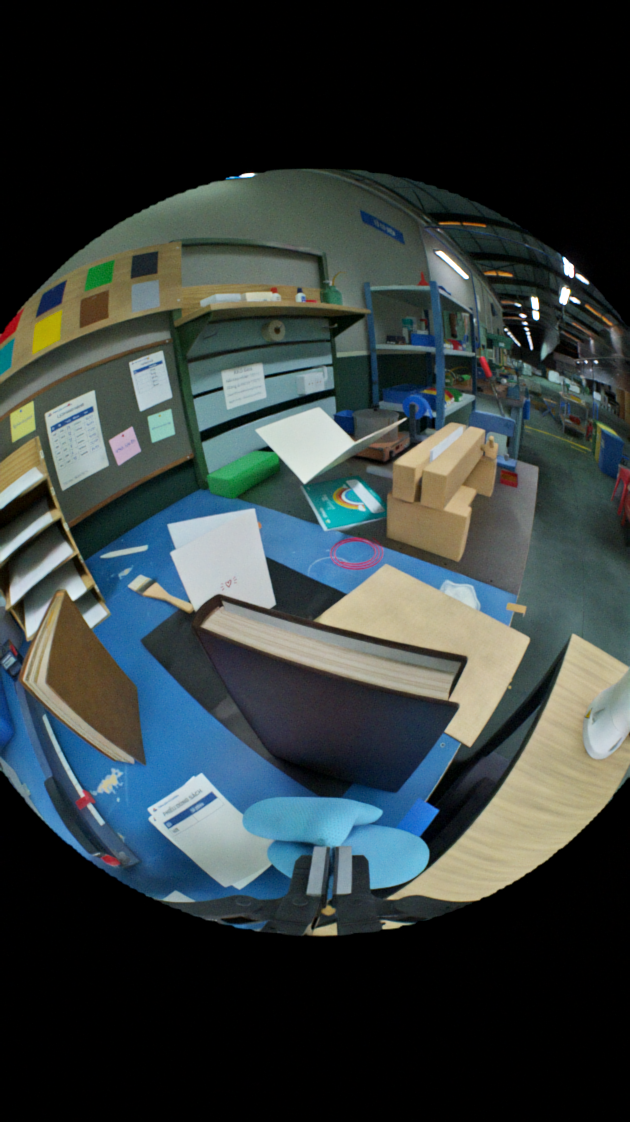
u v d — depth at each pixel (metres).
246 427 0.995
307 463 0.727
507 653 0.398
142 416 0.704
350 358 1.356
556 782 0.246
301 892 0.054
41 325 0.289
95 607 0.539
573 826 0.127
